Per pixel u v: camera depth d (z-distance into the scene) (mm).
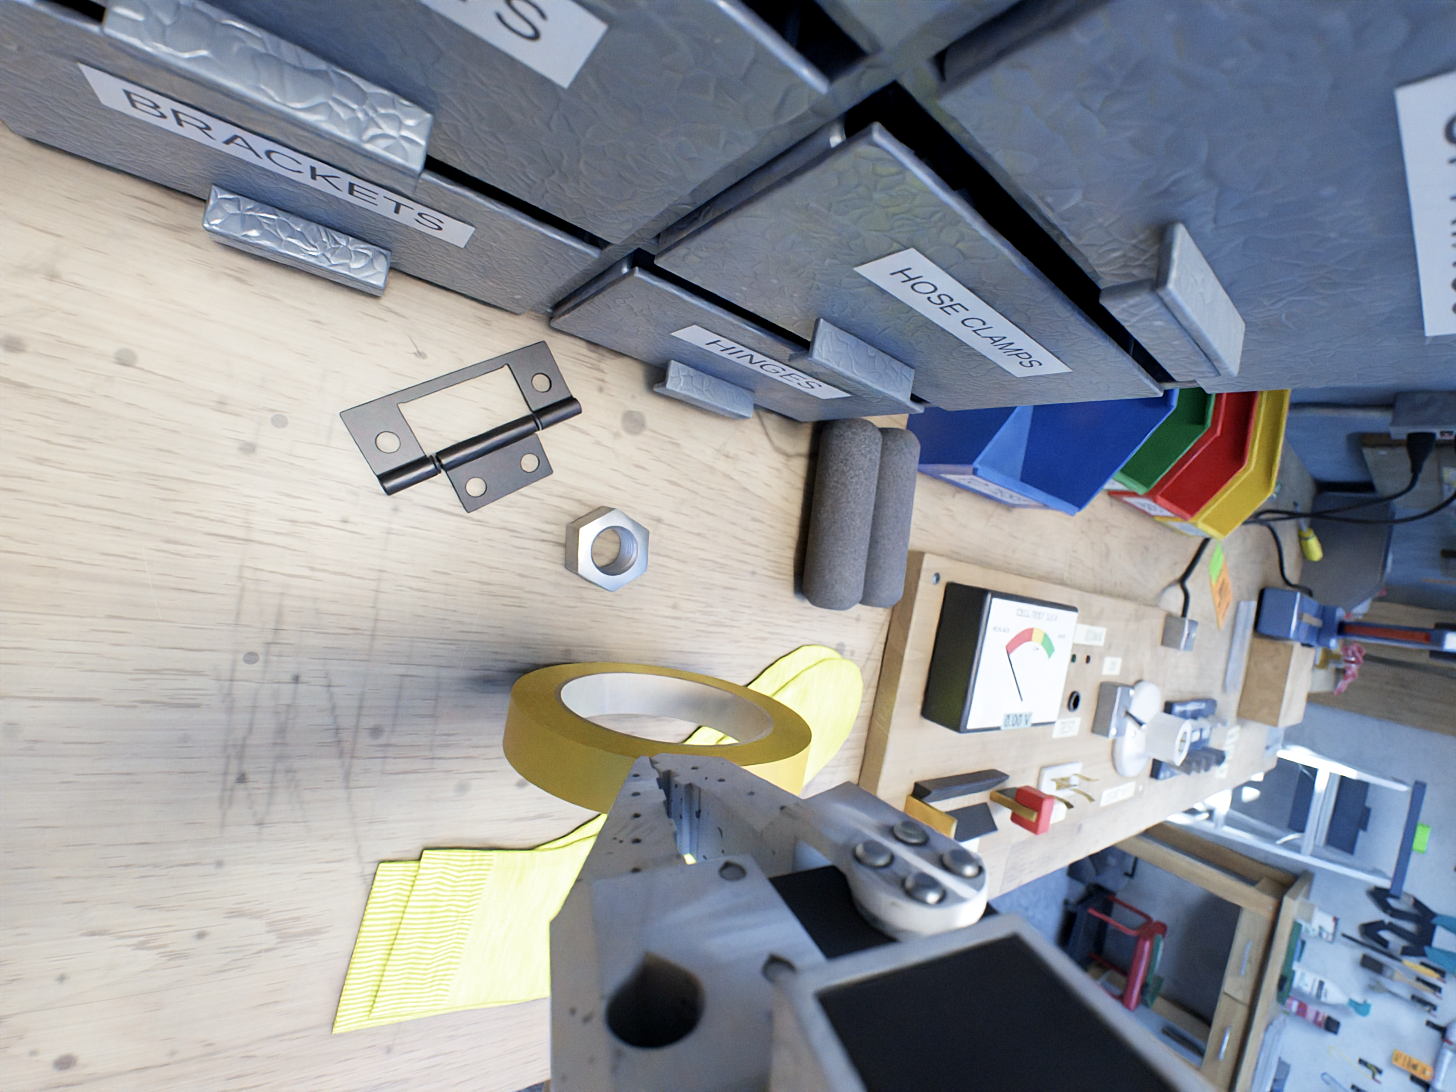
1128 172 85
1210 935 2699
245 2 82
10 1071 154
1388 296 99
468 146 112
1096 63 68
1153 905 2906
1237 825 2696
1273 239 92
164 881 174
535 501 232
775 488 304
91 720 161
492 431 214
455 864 224
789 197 110
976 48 75
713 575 287
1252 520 825
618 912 82
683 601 278
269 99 89
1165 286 93
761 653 311
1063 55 68
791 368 214
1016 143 84
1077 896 2971
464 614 220
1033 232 208
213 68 84
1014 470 433
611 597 256
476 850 229
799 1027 50
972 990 55
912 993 54
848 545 296
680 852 138
